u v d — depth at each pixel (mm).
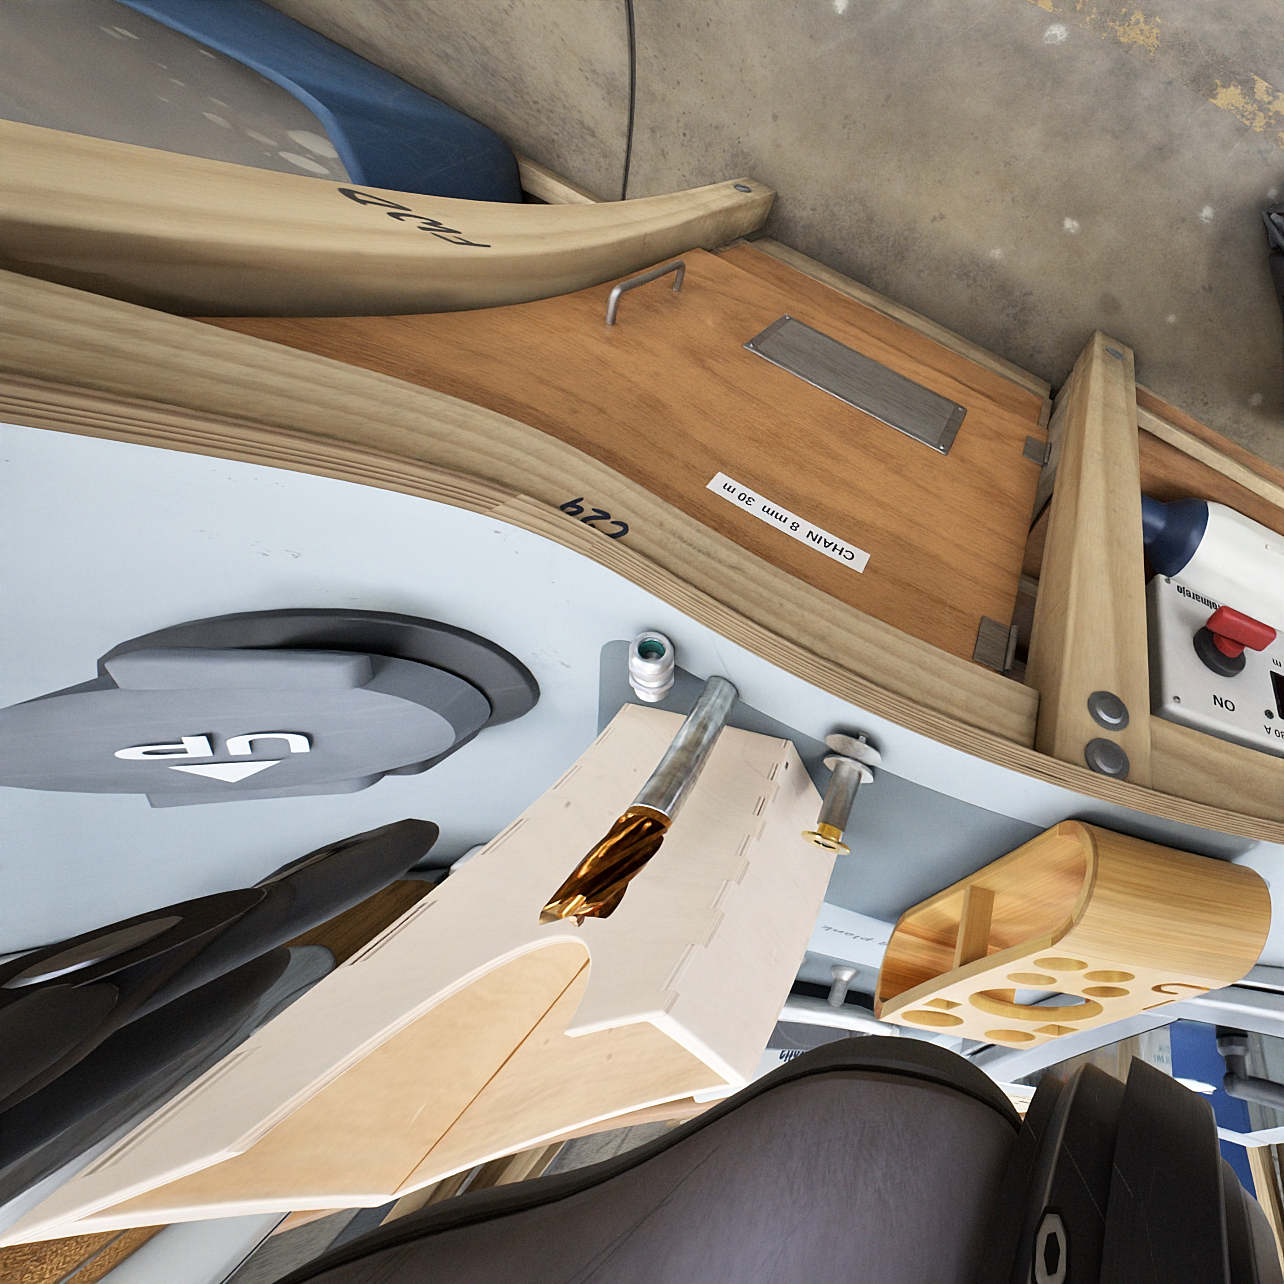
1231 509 972
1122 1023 497
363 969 225
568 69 790
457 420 313
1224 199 897
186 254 356
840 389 653
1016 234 935
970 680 408
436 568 257
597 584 260
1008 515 658
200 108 830
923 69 793
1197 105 822
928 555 550
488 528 243
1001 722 394
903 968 432
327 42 774
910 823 354
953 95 817
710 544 362
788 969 286
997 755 315
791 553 461
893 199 903
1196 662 518
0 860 359
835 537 501
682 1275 54
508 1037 275
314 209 400
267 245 368
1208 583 931
